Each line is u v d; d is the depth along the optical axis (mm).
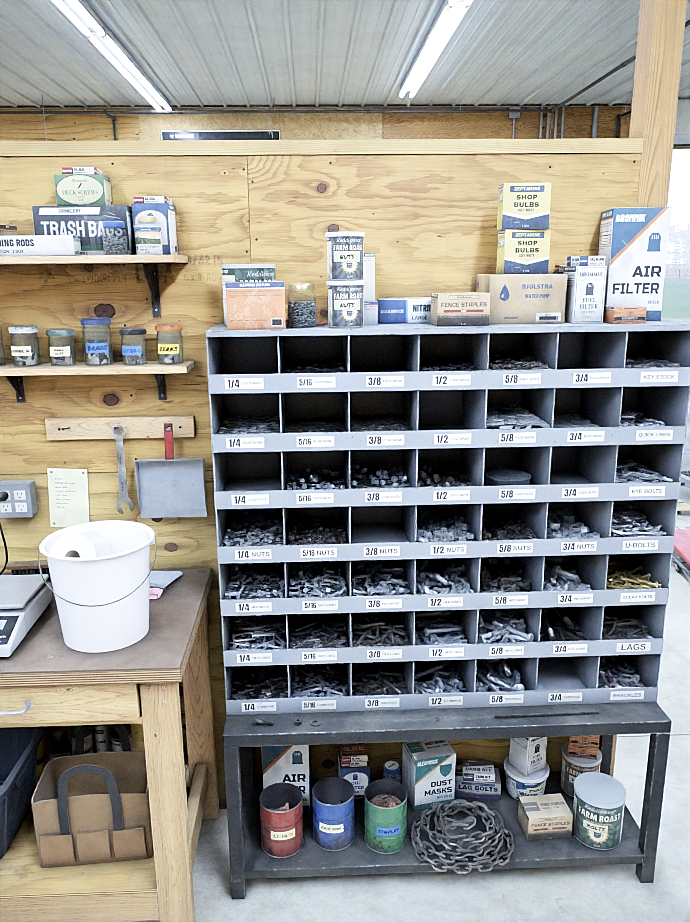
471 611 2213
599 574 2168
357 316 1938
